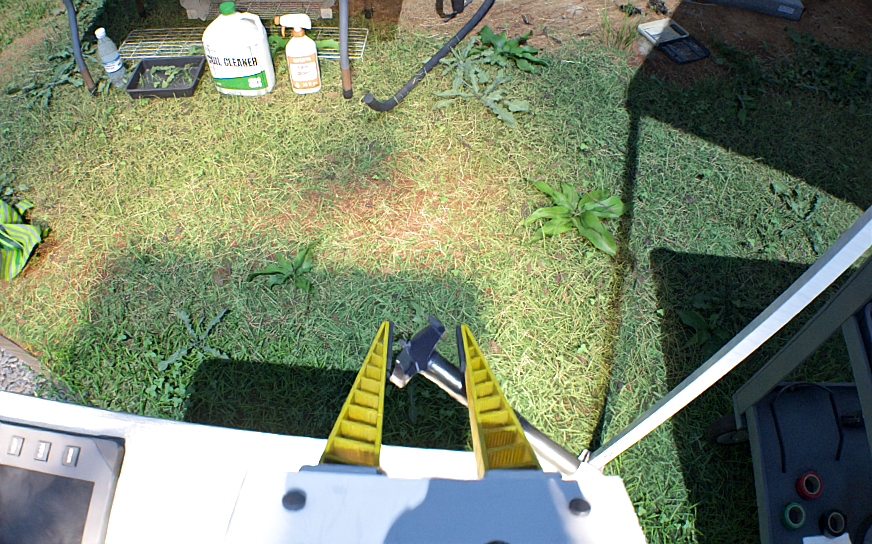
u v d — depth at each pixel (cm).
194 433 44.5
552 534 14.0
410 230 149.0
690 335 134.0
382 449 44.5
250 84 172.9
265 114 172.3
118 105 176.2
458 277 142.1
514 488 15.5
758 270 144.7
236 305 136.7
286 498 14.4
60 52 190.0
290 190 155.1
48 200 154.0
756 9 216.9
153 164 161.6
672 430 121.1
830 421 100.2
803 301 66.8
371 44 192.6
